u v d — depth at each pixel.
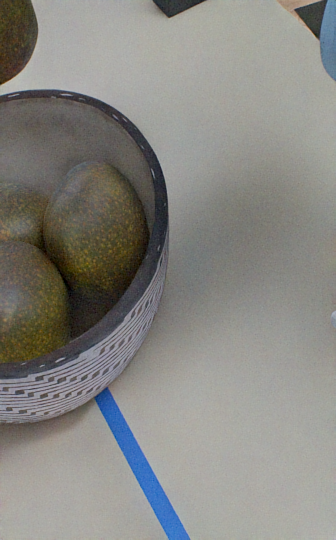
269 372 0.522
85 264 0.457
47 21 0.779
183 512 0.465
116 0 0.796
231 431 0.497
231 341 0.538
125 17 0.776
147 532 0.458
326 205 0.611
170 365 0.529
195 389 0.517
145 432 0.499
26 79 0.722
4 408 0.439
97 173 0.464
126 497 0.473
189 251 0.588
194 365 0.528
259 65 0.720
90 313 0.539
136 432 0.499
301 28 0.755
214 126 0.671
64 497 0.474
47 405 0.444
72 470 0.485
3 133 0.570
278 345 0.535
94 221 0.452
